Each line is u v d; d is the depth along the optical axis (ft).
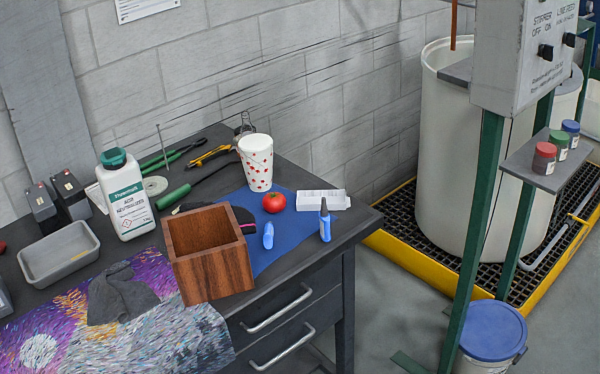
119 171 3.511
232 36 5.387
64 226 4.043
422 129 6.729
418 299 6.971
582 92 7.901
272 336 3.877
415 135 8.702
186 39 5.013
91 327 3.074
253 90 5.912
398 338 6.419
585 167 8.569
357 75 7.047
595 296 6.541
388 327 6.595
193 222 3.440
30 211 4.514
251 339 3.707
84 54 4.304
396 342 6.366
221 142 5.061
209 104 5.562
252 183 4.217
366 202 8.480
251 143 4.052
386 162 8.411
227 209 3.412
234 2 5.208
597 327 6.052
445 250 6.996
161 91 5.074
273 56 5.899
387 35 7.135
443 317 6.641
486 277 6.600
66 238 3.830
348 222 3.875
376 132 7.887
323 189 4.261
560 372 5.562
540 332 6.175
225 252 3.091
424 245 7.195
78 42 4.208
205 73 5.357
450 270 6.720
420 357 6.117
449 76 5.541
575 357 5.709
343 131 7.333
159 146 5.335
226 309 3.203
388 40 7.195
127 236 3.783
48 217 3.820
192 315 3.162
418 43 7.720
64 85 4.137
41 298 3.310
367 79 7.229
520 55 3.109
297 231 3.821
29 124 4.032
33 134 4.098
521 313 6.047
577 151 3.943
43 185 4.053
